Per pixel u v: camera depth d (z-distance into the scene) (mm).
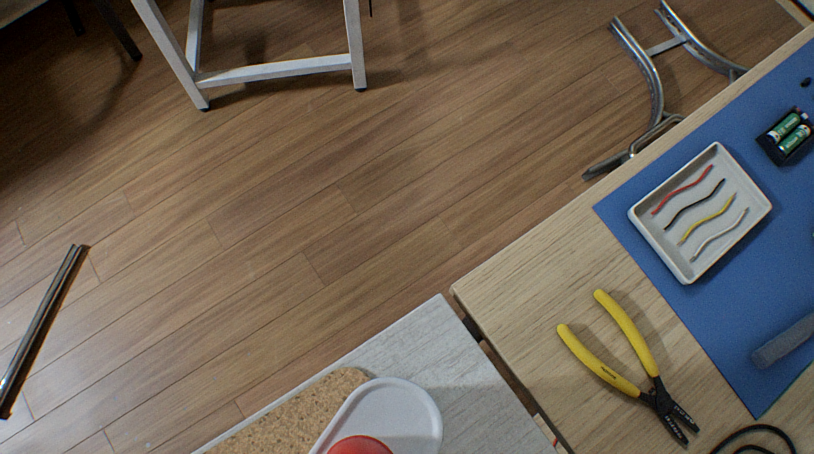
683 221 465
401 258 1220
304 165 1296
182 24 1449
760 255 457
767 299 442
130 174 1285
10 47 1432
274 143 1316
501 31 1444
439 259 1220
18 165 1293
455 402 415
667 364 425
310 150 1310
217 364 1131
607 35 1449
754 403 411
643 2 1498
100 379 1110
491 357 1145
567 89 1381
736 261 455
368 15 1457
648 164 489
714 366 424
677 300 443
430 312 440
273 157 1303
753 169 488
